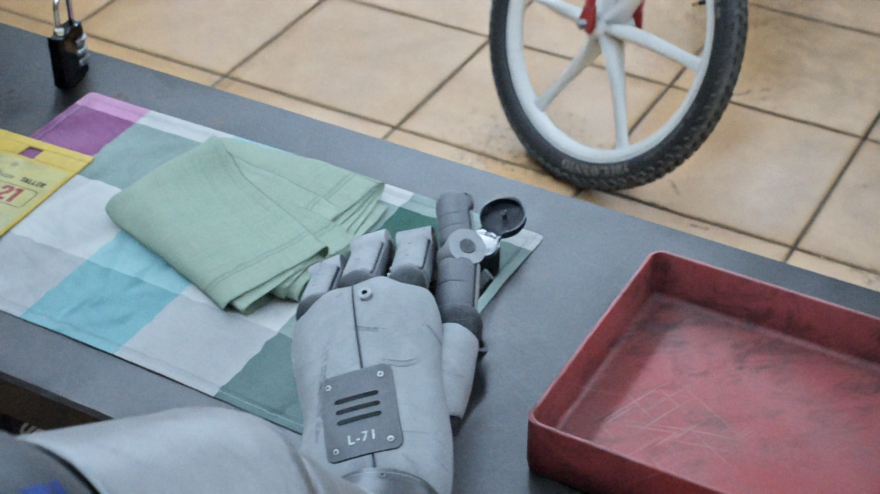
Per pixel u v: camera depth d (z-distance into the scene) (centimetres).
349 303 73.2
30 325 90.6
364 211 98.1
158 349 88.7
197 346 88.9
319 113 272.7
